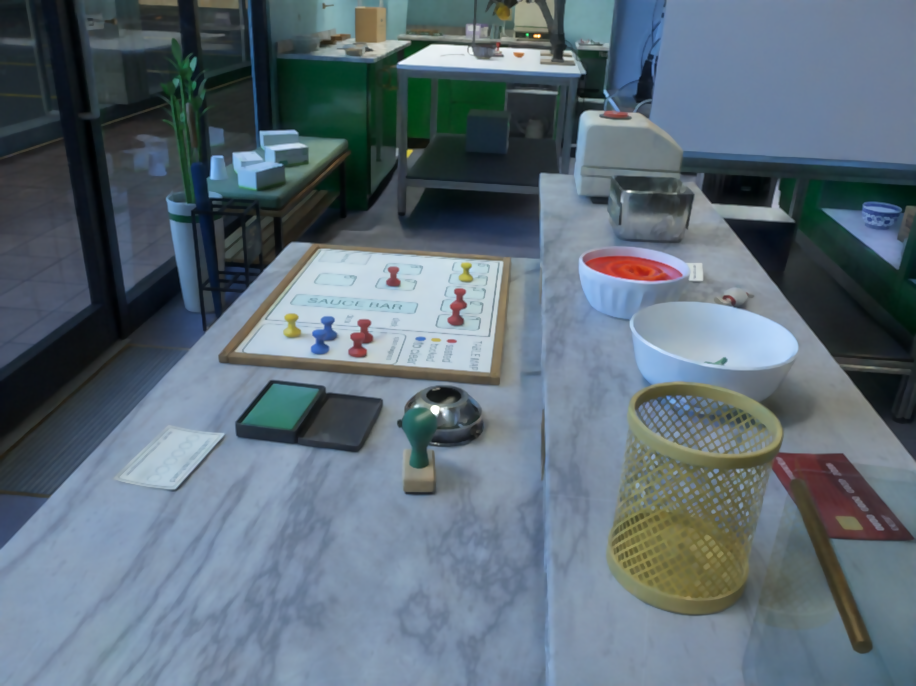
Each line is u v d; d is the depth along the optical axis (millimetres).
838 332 2657
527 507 675
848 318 2776
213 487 684
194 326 3061
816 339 678
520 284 1172
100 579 576
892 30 2087
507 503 679
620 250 759
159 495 670
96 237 2704
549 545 417
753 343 588
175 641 526
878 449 517
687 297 758
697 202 1098
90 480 686
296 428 747
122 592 565
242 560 601
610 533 411
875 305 3402
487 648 531
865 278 3522
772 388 526
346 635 537
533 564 609
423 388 864
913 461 505
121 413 2442
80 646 519
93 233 2683
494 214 4697
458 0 6286
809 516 267
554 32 4530
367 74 4767
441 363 907
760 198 4750
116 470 701
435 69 4221
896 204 4090
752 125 2220
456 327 1003
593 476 476
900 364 2494
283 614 552
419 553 616
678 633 363
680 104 2215
